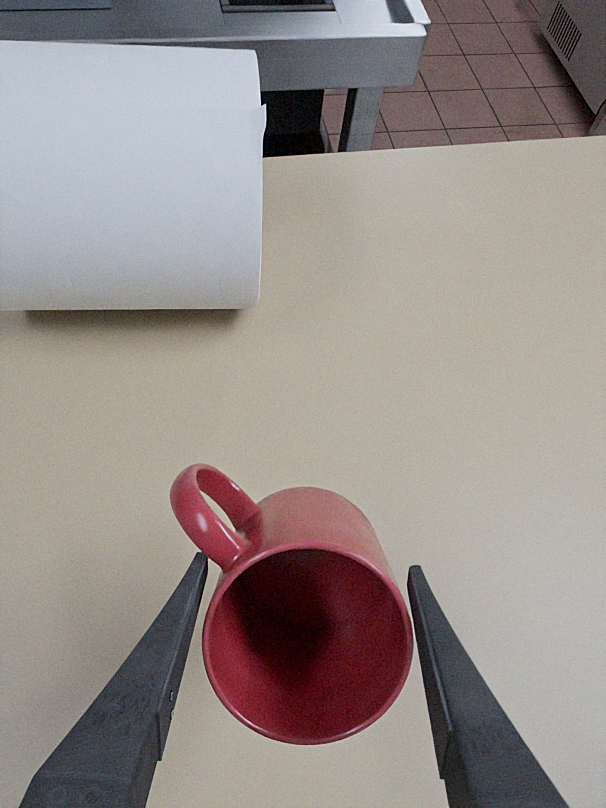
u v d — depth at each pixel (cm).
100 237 42.3
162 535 45.3
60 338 52.7
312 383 52.7
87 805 15.2
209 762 38.6
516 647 43.6
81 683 40.1
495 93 224.7
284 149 131.4
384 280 59.0
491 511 48.5
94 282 45.1
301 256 59.6
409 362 54.7
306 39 75.6
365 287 58.4
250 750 39.1
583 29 216.6
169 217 42.0
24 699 39.4
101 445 48.3
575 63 222.8
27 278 44.2
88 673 40.4
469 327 57.2
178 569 44.2
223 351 53.5
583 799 39.4
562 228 64.7
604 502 49.7
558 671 43.1
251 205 42.2
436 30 241.4
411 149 68.7
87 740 17.0
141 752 16.9
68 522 45.1
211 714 39.9
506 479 49.9
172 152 40.5
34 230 41.5
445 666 20.4
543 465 50.9
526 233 63.8
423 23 79.3
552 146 71.1
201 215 42.2
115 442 48.5
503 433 52.0
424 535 47.0
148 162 40.5
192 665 41.2
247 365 53.0
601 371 56.1
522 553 47.0
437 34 240.1
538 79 231.5
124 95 40.5
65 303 47.5
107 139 40.0
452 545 46.8
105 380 51.1
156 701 18.5
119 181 40.6
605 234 64.8
